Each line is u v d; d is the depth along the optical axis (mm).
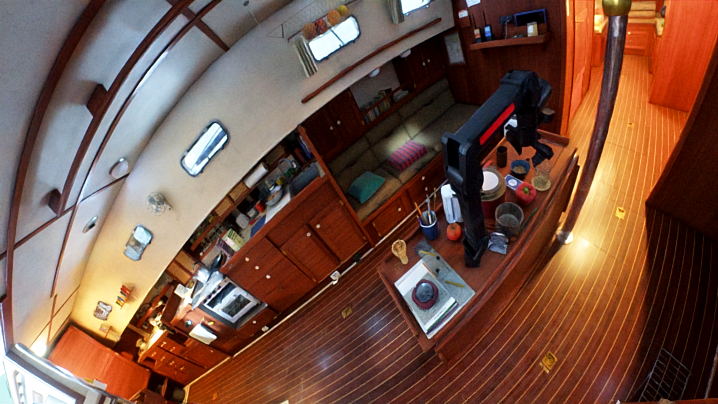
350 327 1408
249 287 1465
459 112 1906
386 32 1232
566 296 698
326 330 1491
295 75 1127
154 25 300
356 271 1780
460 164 335
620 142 828
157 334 1376
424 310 539
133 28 240
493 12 1024
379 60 1341
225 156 1150
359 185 1706
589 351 463
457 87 1945
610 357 370
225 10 529
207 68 813
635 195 596
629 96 895
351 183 1982
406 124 2011
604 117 400
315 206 1447
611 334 418
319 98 1297
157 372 1401
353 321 1433
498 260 526
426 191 1851
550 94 288
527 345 704
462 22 1320
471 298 485
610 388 300
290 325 1712
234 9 568
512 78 296
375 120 1902
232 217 1858
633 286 425
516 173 644
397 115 1929
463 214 461
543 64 921
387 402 905
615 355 356
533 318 765
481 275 532
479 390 710
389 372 1035
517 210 547
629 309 396
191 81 771
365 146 1923
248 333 1678
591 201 849
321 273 1734
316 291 1824
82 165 326
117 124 426
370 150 1984
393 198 1702
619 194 698
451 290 560
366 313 1428
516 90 278
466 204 400
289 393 1200
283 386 1265
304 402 1105
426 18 1285
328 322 1539
